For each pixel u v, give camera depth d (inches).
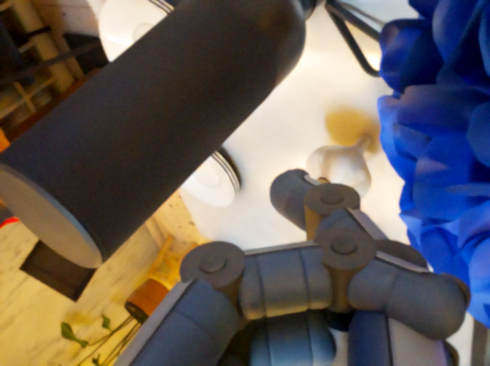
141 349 4.06
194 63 10.28
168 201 119.41
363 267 4.63
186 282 4.67
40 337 112.48
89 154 8.75
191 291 4.52
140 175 9.25
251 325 5.29
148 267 135.89
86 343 113.60
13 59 72.32
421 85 6.68
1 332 104.26
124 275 129.15
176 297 4.52
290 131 20.10
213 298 4.50
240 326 4.95
